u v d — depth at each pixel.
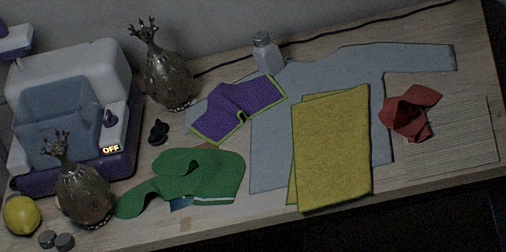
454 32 2.593
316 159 2.409
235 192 2.415
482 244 2.947
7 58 2.563
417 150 2.344
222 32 2.775
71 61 2.592
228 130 2.571
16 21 2.762
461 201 2.891
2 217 2.587
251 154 2.491
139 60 2.829
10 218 2.479
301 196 2.344
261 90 2.626
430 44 2.583
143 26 2.596
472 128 2.343
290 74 2.654
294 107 2.558
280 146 2.480
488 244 2.941
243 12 2.739
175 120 2.660
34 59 2.644
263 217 2.340
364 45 2.653
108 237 2.433
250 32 2.774
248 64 2.735
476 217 2.920
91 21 2.759
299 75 2.641
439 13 2.661
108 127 2.523
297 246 2.991
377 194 2.297
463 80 2.464
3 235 2.540
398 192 2.293
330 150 2.416
